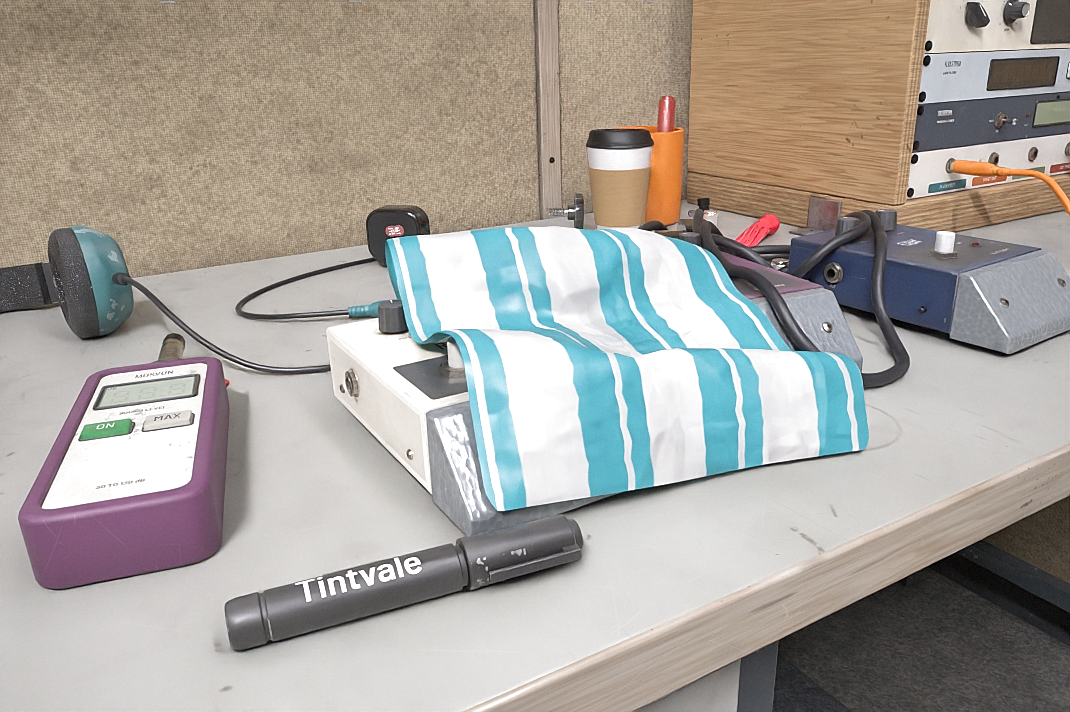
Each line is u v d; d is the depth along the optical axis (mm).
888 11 737
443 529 343
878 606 1455
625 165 784
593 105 968
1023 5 777
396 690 257
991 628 1392
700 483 373
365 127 840
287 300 671
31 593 309
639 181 794
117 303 578
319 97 809
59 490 321
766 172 903
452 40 860
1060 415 428
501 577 296
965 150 821
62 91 701
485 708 250
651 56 989
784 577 308
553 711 265
